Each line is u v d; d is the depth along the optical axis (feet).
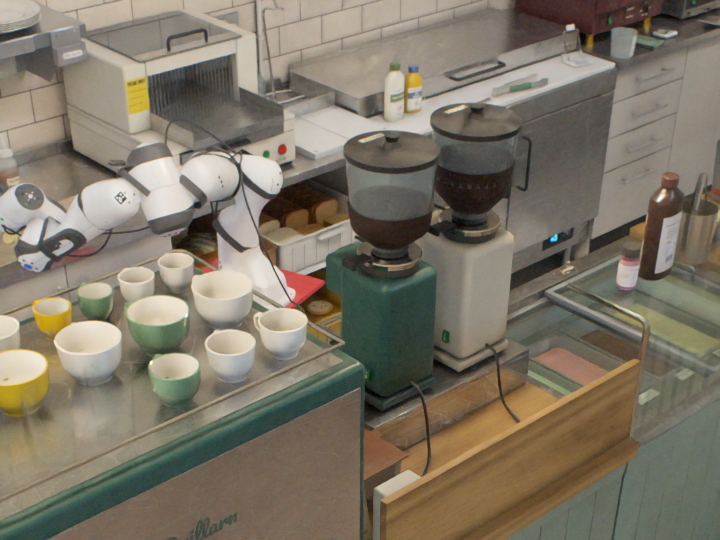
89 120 12.786
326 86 14.420
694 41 16.916
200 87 12.711
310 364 6.793
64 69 12.721
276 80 14.882
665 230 8.818
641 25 17.193
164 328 6.634
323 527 7.246
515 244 16.277
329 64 14.987
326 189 14.976
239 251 10.830
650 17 17.102
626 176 17.480
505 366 9.449
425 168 7.798
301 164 13.221
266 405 6.484
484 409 9.473
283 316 6.870
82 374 6.463
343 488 7.203
